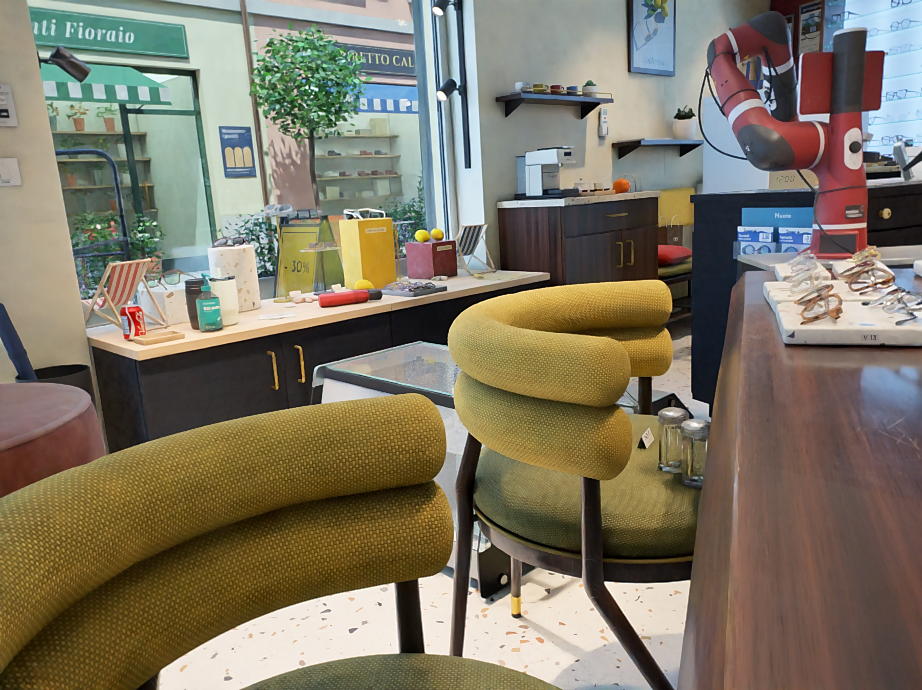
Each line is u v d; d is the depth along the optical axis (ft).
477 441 4.032
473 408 3.720
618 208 12.284
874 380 2.404
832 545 1.380
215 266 9.091
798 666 1.053
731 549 1.400
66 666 1.768
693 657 1.218
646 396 5.047
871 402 2.186
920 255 6.704
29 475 2.249
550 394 3.292
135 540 1.952
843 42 6.602
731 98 7.193
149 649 2.005
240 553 2.250
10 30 7.264
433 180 12.963
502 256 12.377
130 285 8.273
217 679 5.034
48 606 1.683
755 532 1.445
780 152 6.822
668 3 14.904
